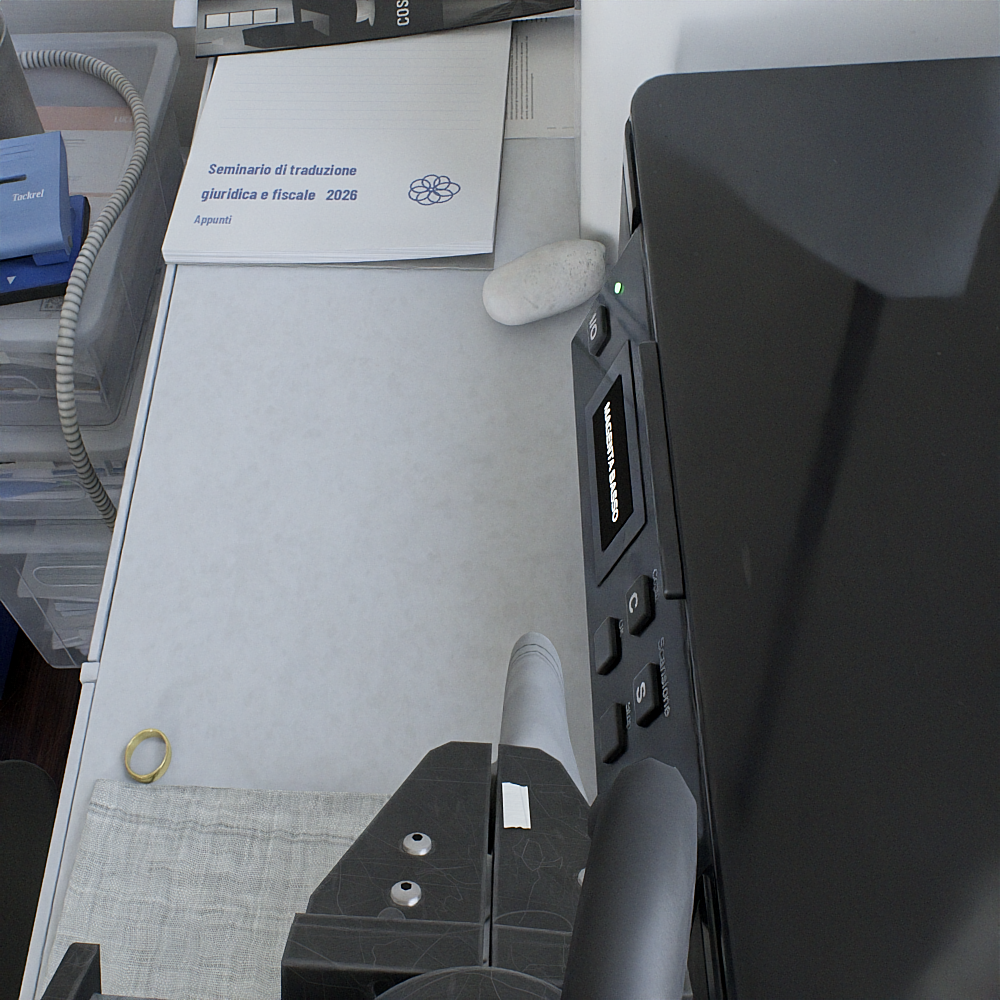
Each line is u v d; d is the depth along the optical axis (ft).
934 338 1.443
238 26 2.608
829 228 1.556
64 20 4.193
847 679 1.200
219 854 1.626
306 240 2.253
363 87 2.506
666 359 1.446
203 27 2.610
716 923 1.118
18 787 2.807
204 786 1.690
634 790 0.215
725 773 1.151
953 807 1.122
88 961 0.626
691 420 1.392
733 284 1.509
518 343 2.135
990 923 1.062
